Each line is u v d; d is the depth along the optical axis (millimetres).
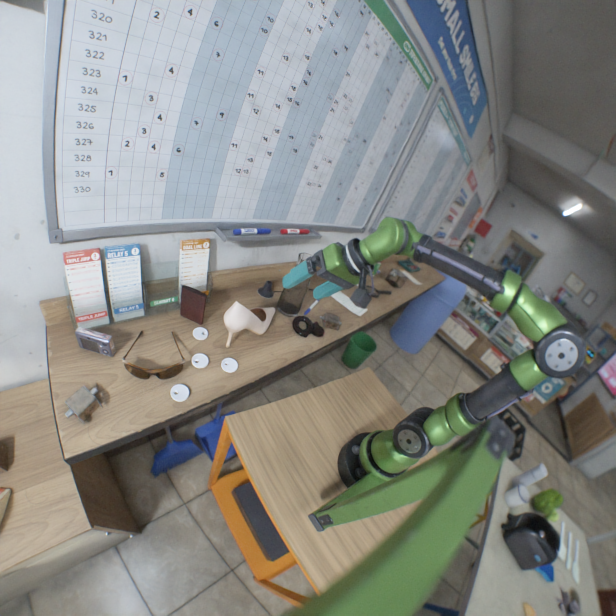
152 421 392
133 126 332
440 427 373
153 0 197
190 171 477
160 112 348
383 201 1168
